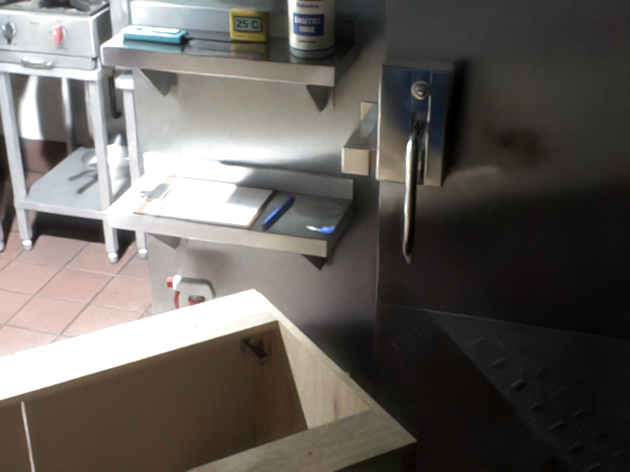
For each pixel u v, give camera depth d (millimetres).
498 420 2104
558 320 1958
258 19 1890
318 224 1969
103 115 3550
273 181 2092
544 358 2004
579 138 1782
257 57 1842
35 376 1740
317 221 1980
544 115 1782
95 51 3402
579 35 1702
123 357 1783
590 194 1823
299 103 2010
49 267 3802
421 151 1830
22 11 3447
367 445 1571
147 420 1975
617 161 1781
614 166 1787
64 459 1927
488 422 2114
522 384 2047
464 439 2152
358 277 2154
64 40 3408
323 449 1565
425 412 2151
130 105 3544
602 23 1682
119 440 1965
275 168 2093
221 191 2090
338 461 1541
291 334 1841
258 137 2072
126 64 1916
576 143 1788
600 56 1707
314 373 1798
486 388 2077
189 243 2245
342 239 2123
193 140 2121
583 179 1814
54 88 4287
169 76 2065
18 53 3486
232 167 2106
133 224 2032
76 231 4041
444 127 1796
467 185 1887
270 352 1943
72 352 1799
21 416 1843
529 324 1981
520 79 1766
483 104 1806
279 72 1830
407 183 1813
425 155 1831
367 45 1913
